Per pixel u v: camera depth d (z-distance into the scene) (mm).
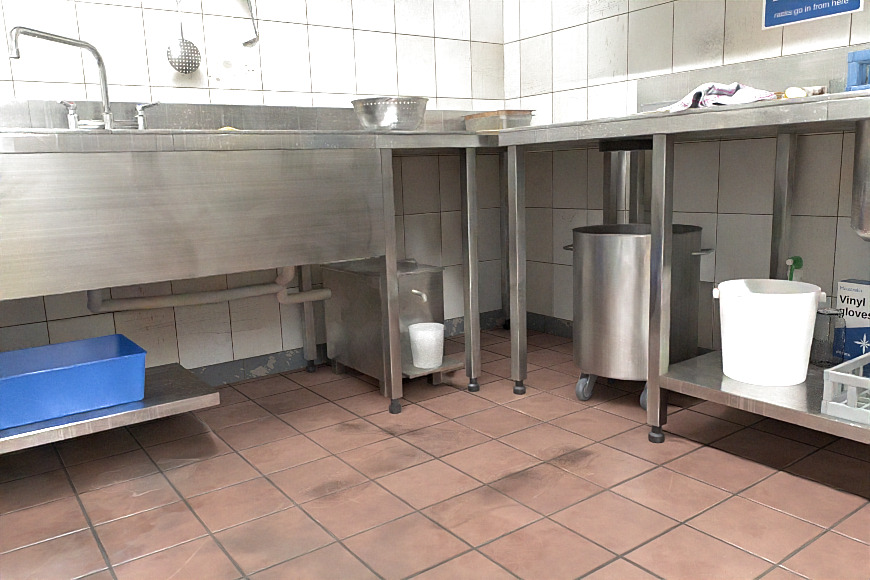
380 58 2797
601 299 2116
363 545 1431
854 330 1901
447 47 2983
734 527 1447
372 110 2266
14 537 1516
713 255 2442
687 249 2058
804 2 2077
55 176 1544
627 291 2065
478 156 3159
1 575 1370
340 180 1964
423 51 2914
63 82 2153
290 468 1822
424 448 1920
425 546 1418
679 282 2062
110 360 1725
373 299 2322
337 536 1470
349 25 2699
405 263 2554
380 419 2159
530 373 2583
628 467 1752
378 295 2291
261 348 2652
